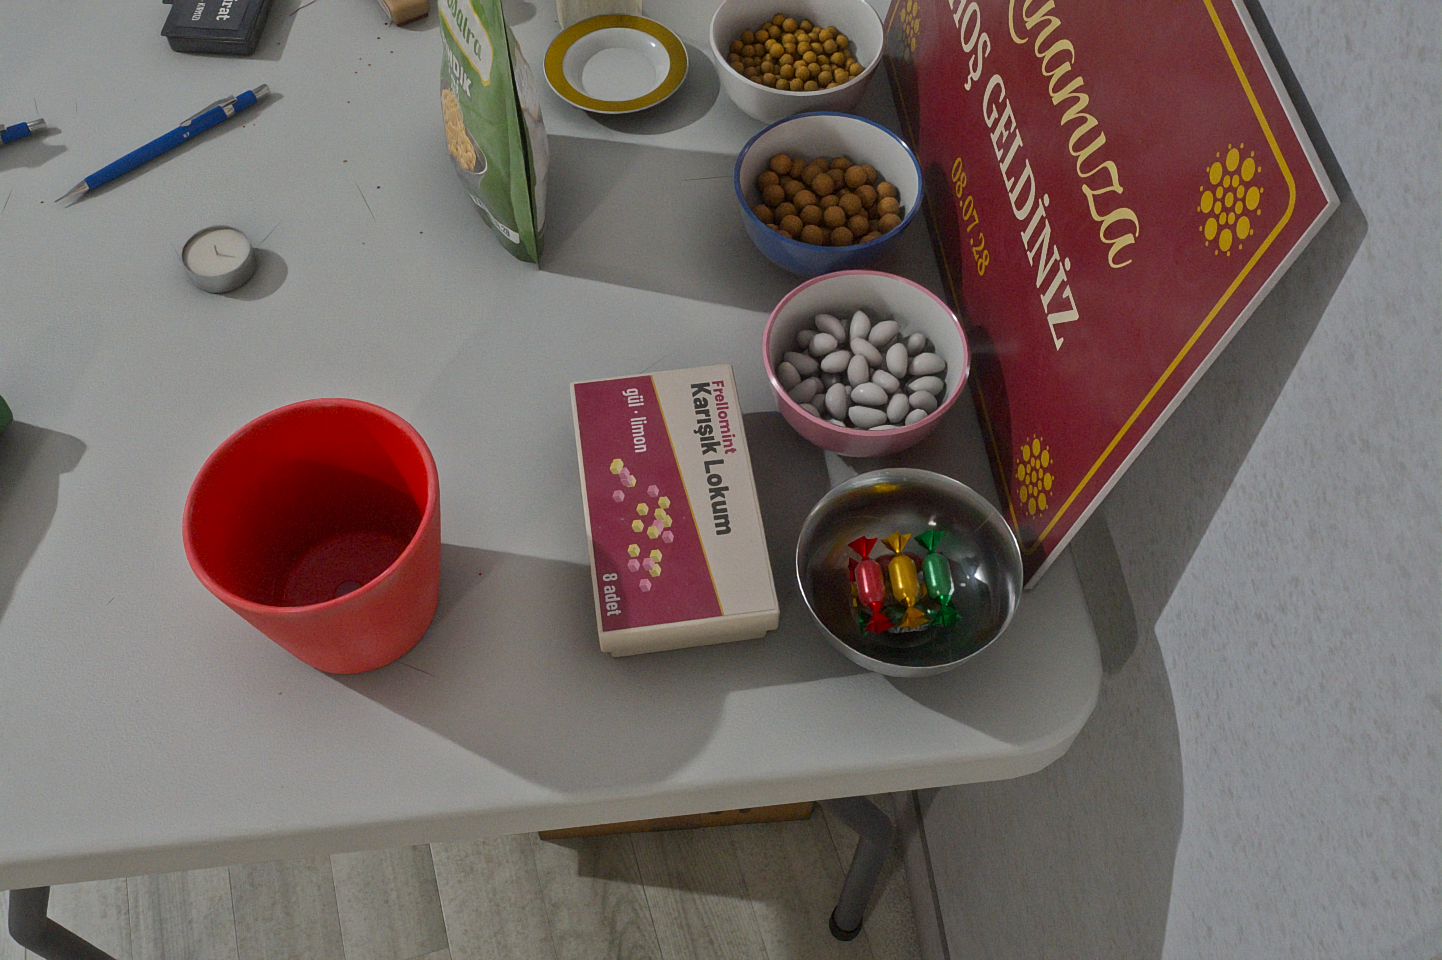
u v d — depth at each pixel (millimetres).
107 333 741
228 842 599
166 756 614
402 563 559
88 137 819
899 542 642
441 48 865
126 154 802
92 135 820
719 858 1334
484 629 650
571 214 791
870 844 1044
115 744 617
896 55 838
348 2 887
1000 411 688
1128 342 565
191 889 1312
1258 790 566
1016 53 671
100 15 877
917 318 708
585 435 668
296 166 809
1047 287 637
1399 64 421
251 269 760
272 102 837
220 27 849
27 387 721
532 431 710
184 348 736
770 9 836
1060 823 846
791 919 1303
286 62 856
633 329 747
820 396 692
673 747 619
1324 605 498
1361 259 452
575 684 635
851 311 720
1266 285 475
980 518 646
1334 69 458
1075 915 833
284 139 820
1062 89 623
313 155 814
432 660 641
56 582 660
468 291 760
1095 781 772
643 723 625
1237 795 587
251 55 859
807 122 765
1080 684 638
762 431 712
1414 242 422
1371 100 438
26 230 780
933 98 778
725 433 669
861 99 809
